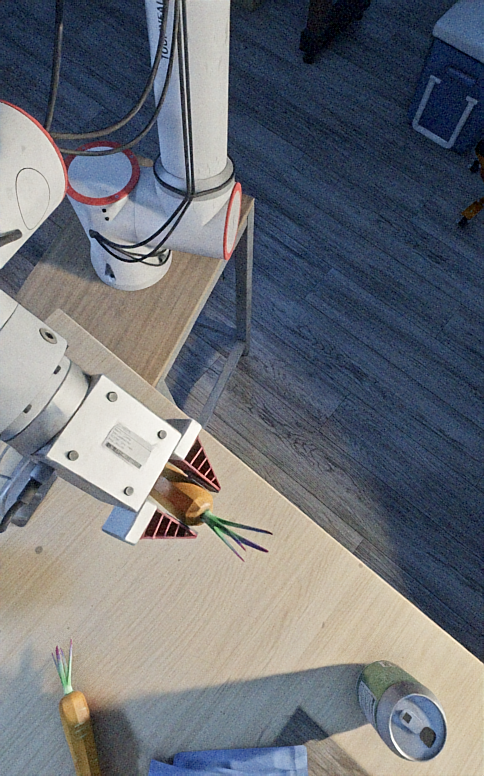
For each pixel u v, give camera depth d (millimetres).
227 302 1723
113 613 571
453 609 1412
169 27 486
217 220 678
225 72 546
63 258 883
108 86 2042
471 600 1421
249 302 1309
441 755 529
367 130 1982
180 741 531
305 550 595
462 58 1639
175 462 354
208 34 495
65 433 271
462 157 1943
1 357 241
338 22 2027
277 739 530
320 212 1850
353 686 549
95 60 2089
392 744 434
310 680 551
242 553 593
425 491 1520
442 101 1804
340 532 1477
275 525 604
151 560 590
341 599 578
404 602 578
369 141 1963
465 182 1903
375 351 1669
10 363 244
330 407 1603
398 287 1750
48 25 2154
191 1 466
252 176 1901
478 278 1766
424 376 1642
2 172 274
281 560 591
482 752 531
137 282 844
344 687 549
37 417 262
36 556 590
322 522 1486
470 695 548
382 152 1946
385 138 1969
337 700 545
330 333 1689
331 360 1657
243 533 601
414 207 1863
